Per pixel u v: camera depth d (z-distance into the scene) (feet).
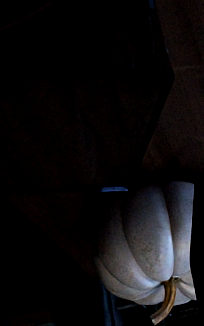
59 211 1.456
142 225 1.282
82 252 1.671
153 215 1.284
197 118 1.209
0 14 0.498
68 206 1.442
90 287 2.115
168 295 1.357
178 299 1.425
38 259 8.897
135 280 1.308
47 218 1.478
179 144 1.280
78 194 1.400
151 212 1.288
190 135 1.257
